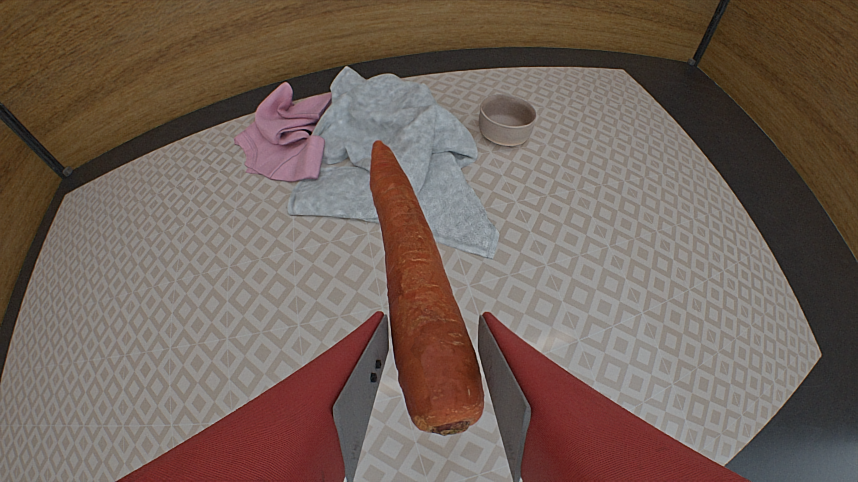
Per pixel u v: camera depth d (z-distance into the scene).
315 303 0.316
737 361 0.284
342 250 0.350
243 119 0.480
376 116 0.405
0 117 0.234
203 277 0.322
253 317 0.302
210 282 0.319
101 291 0.293
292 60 0.521
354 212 0.362
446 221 0.368
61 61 0.265
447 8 0.525
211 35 0.405
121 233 0.347
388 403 0.269
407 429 0.257
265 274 0.330
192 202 0.381
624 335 0.308
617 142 0.472
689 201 0.415
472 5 0.530
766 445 0.223
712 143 0.514
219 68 0.466
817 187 0.466
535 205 0.393
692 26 0.629
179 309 0.297
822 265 0.367
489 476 0.236
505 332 0.087
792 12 0.375
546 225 0.378
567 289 0.335
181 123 0.491
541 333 0.309
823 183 0.447
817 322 0.305
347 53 0.552
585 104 0.523
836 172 0.405
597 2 0.558
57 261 0.307
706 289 0.337
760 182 0.469
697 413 0.256
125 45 0.325
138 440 0.207
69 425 0.189
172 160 0.430
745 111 0.633
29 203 0.321
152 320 0.285
